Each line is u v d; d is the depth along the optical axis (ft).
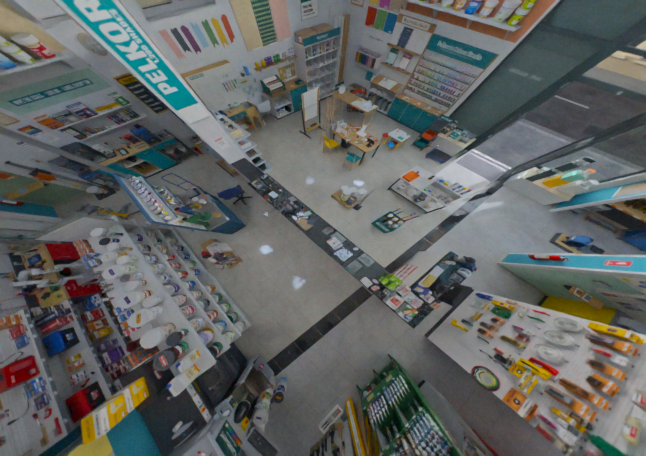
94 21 4.550
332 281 11.659
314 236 9.647
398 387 7.807
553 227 13.205
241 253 12.474
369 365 9.792
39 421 6.013
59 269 8.987
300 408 9.064
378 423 7.708
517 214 13.673
